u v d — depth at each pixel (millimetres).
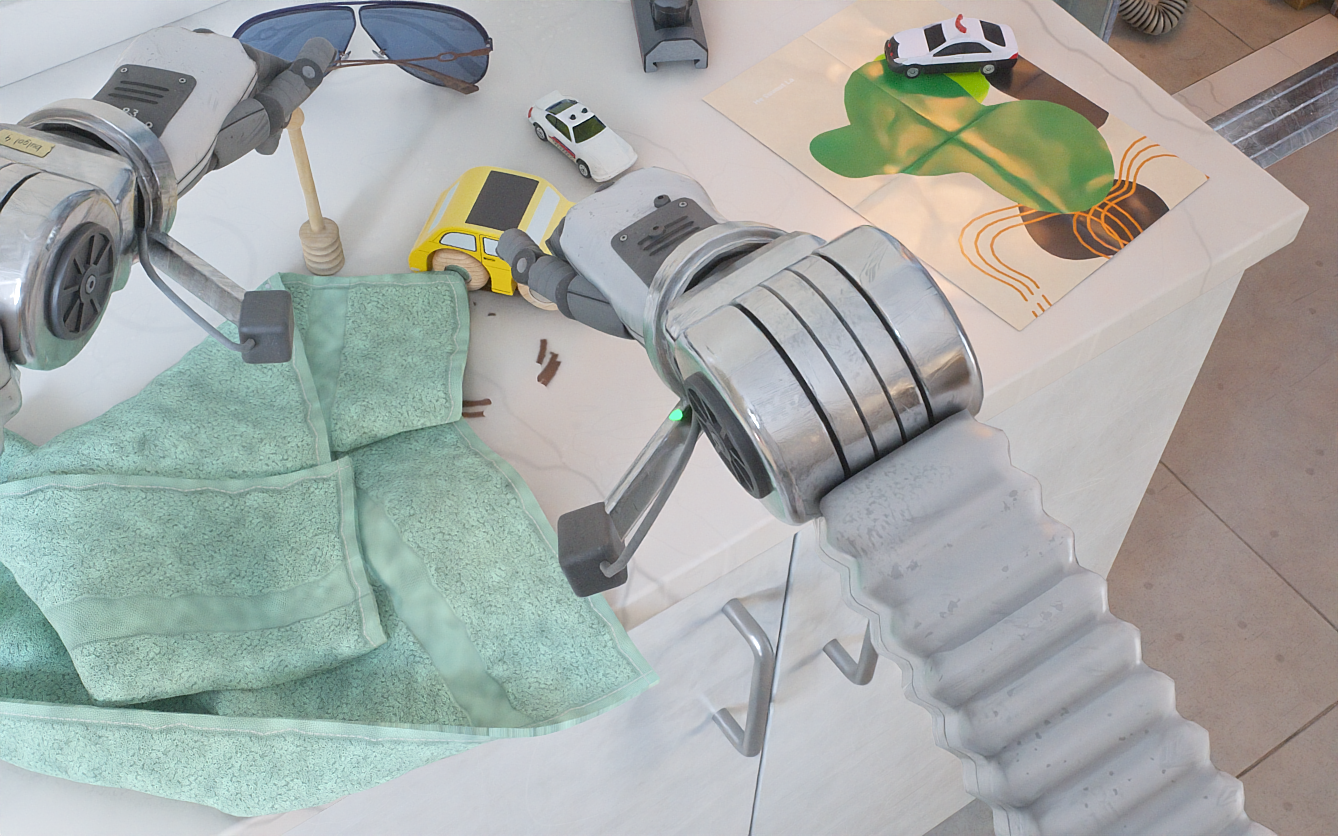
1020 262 890
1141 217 913
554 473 799
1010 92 971
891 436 459
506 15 998
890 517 449
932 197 917
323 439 779
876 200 914
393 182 911
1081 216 912
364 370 817
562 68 972
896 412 456
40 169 558
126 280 610
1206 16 2352
